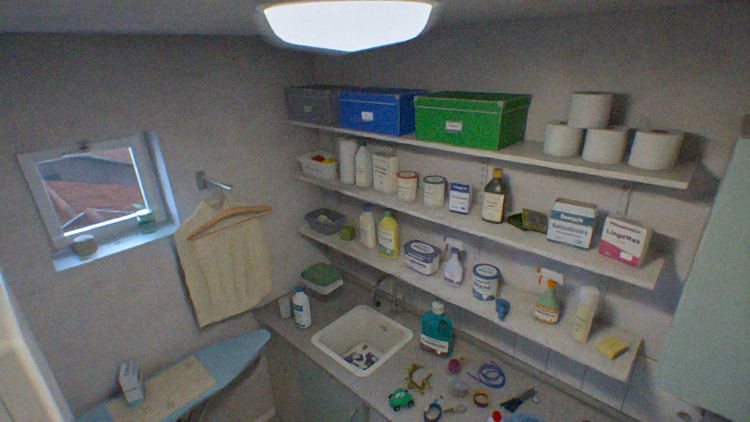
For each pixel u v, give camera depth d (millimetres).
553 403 1652
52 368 1607
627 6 1004
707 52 1065
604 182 1338
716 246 904
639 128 1222
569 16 1256
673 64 1120
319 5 442
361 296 2403
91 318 1666
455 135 1402
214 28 1283
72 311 1607
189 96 1731
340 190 1940
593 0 819
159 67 1616
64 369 1640
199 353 2019
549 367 1721
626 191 1290
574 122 1175
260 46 1920
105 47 1467
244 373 2376
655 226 1276
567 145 1217
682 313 995
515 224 1463
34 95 1356
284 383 2393
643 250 1158
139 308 1804
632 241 1167
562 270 1543
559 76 1330
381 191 1875
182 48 1662
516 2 794
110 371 1781
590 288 1330
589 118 1142
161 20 944
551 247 1313
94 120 1498
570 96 1326
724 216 877
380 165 1824
